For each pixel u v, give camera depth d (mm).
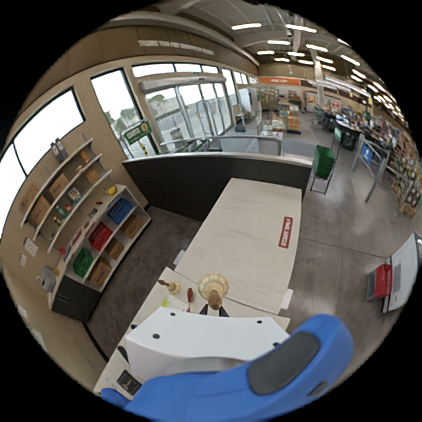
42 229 813
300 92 7102
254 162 934
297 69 5240
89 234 1612
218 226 849
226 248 737
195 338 78
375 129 1609
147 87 1591
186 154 1192
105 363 532
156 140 2417
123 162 1866
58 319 536
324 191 1838
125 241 2087
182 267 718
